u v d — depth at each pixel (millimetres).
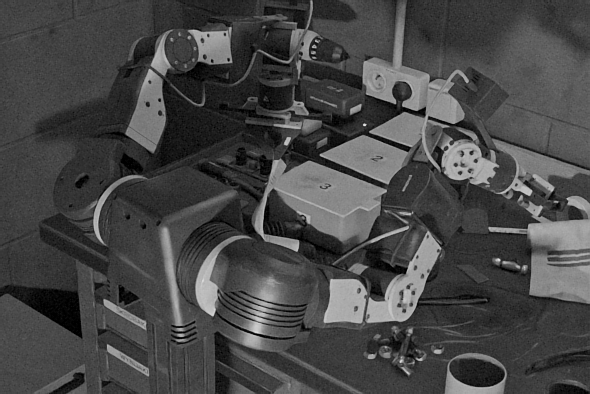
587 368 1602
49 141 2573
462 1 2098
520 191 1463
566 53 1990
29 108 2494
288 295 1139
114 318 1984
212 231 1215
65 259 2742
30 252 2642
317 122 2209
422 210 1358
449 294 1771
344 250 1870
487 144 1430
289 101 1645
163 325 1251
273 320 1147
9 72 2417
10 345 2355
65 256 2739
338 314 1246
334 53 2077
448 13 2129
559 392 1454
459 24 2121
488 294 1771
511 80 2088
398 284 1316
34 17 2420
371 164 2000
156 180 1272
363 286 1275
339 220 1840
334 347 1633
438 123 2172
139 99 1391
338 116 2230
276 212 1933
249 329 1146
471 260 1867
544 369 1597
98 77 2627
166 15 2678
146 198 1232
